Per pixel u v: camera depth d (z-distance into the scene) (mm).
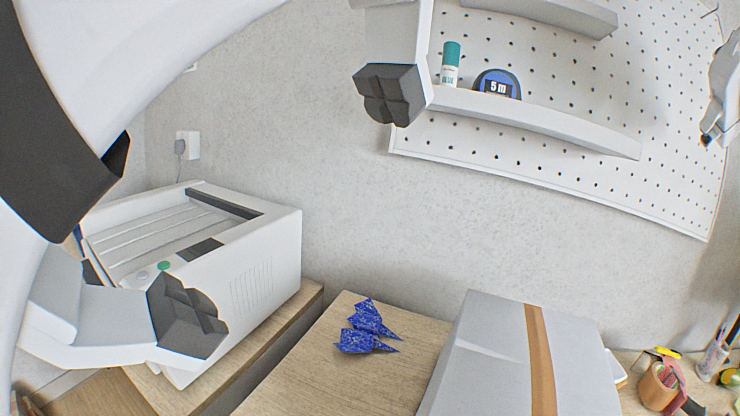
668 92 194
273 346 428
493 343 238
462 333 255
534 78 314
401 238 498
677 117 195
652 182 253
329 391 303
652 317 293
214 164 658
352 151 492
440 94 293
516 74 324
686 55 139
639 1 164
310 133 517
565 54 279
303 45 471
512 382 183
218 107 603
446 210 451
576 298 380
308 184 549
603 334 360
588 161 308
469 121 375
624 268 323
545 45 289
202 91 617
